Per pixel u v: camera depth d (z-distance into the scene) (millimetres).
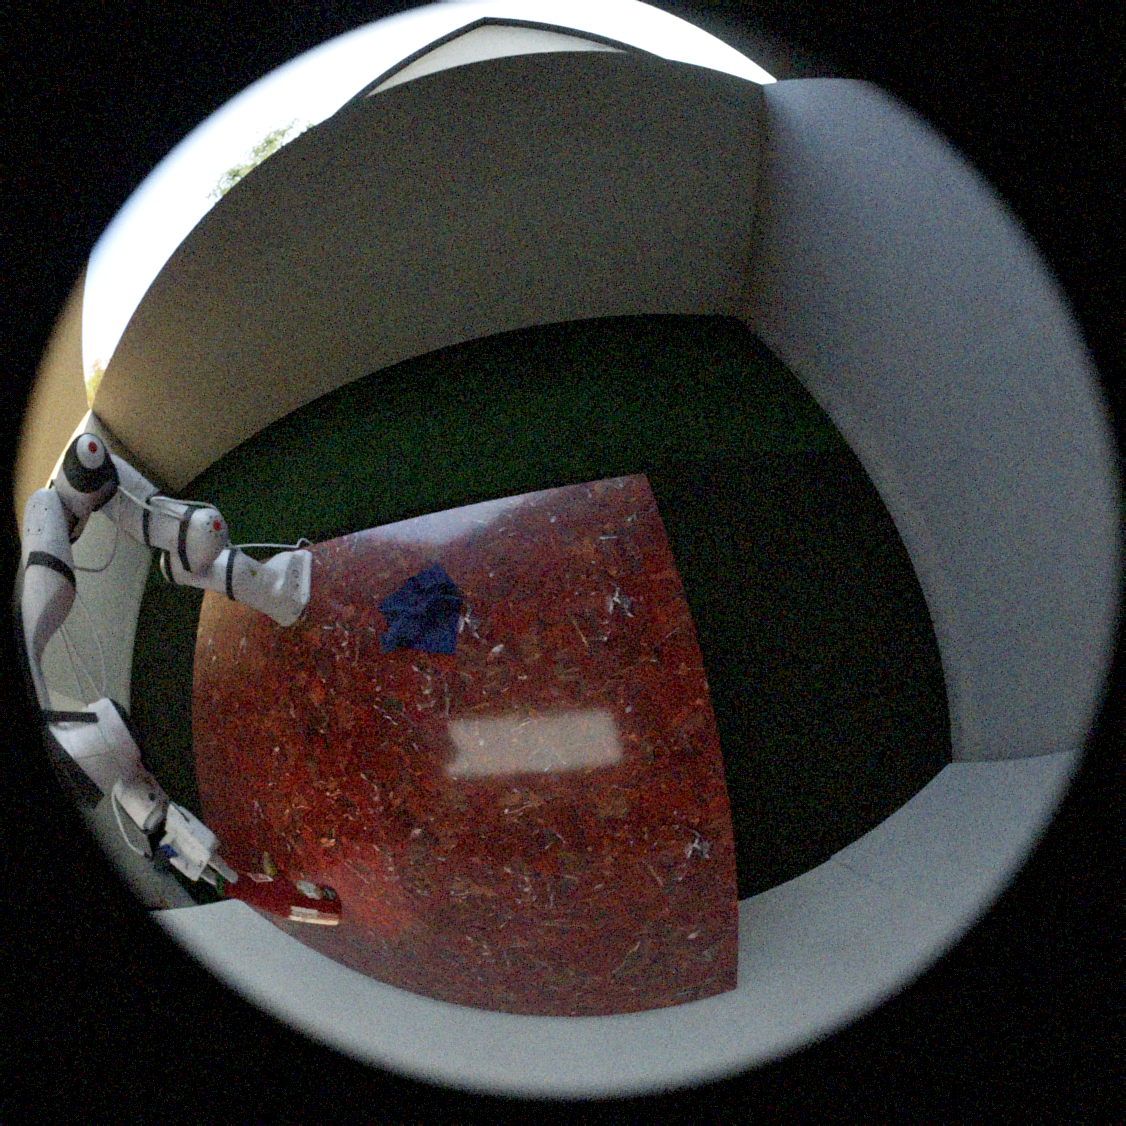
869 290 948
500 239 1812
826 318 1448
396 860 364
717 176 1220
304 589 650
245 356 1872
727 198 1406
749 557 1423
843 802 793
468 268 2006
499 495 1732
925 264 439
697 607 1349
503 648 561
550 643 558
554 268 2135
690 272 2178
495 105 648
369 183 1007
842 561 1340
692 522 1541
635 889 328
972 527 746
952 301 415
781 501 1542
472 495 1754
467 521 693
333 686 543
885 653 1076
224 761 426
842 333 1368
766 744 1030
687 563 1448
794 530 1457
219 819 316
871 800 741
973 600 741
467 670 547
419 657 564
